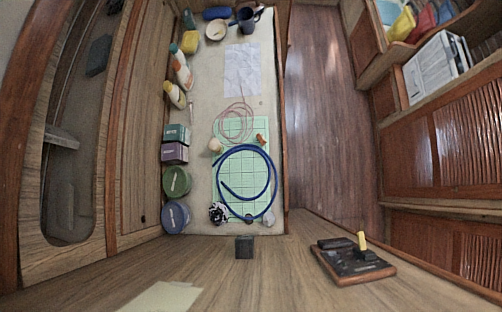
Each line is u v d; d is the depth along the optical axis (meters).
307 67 1.651
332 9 1.708
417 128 0.960
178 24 0.783
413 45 0.938
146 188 0.590
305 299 0.261
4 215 0.121
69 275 0.238
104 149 0.388
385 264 0.290
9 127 0.122
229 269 0.392
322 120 1.598
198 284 0.316
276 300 0.266
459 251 0.643
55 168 0.430
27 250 0.163
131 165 0.510
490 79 0.408
